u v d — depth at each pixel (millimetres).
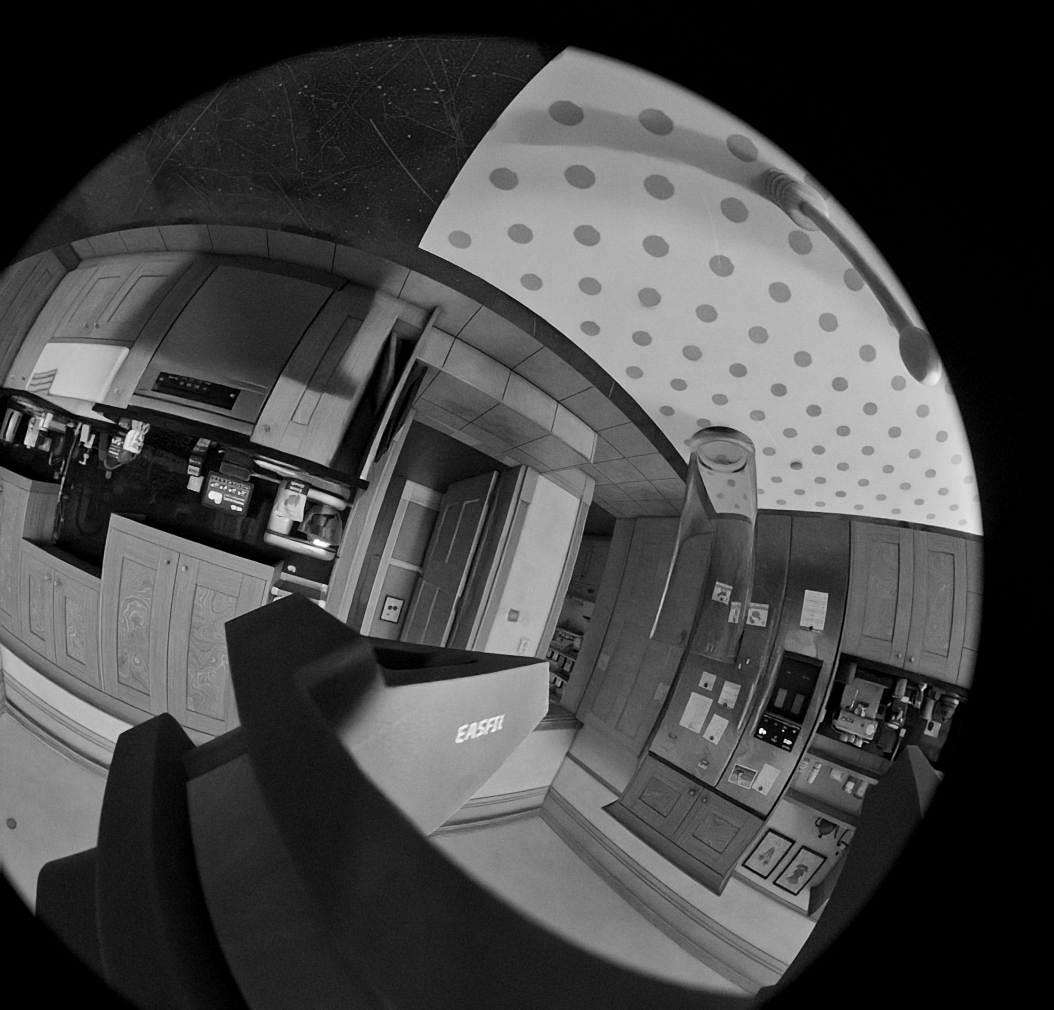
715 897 679
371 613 3392
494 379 1279
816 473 112
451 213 79
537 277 111
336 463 1500
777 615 935
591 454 1582
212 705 1093
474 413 1497
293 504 1097
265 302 714
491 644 2057
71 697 842
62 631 662
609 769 2158
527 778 2474
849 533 606
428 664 54
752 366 88
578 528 2224
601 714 2351
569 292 114
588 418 1478
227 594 1095
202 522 1247
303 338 811
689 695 1300
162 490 1117
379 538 3324
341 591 1605
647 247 63
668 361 129
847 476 83
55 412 467
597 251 79
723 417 143
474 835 1957
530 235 84
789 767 590
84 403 642
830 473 98
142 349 534
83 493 850
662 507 2145
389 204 76
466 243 99
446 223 87
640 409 191
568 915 1095
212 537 1282
